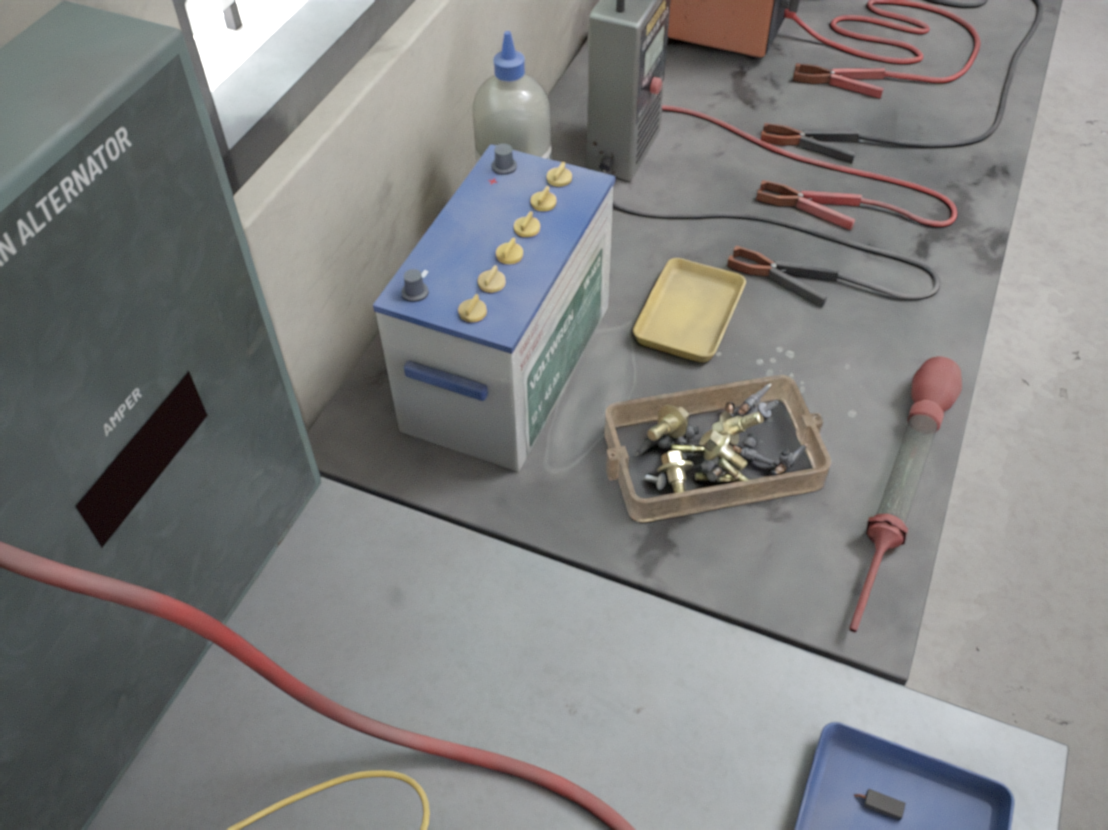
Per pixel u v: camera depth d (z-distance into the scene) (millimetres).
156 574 700
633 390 1085
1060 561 1817
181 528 711
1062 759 741
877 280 1182
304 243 968
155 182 583
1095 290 2224
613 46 1158
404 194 1128
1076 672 1690
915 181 1288
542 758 745
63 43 559
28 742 627
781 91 1406
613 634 804
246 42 1042
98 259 560
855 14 1521
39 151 503
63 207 525
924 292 1169
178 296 633
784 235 1229
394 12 1054
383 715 766
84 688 663
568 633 805
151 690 737
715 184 1288
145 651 715
